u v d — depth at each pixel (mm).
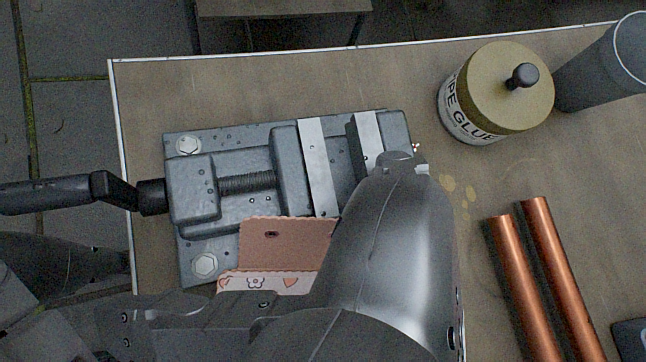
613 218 406
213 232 256
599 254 392
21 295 69
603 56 350
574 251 387
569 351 361
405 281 95
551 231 352
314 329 76
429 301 93
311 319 80
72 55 1096
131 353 136
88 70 1096
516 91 342
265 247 256
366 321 78
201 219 232
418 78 392
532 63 353
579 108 407
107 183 184
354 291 94
